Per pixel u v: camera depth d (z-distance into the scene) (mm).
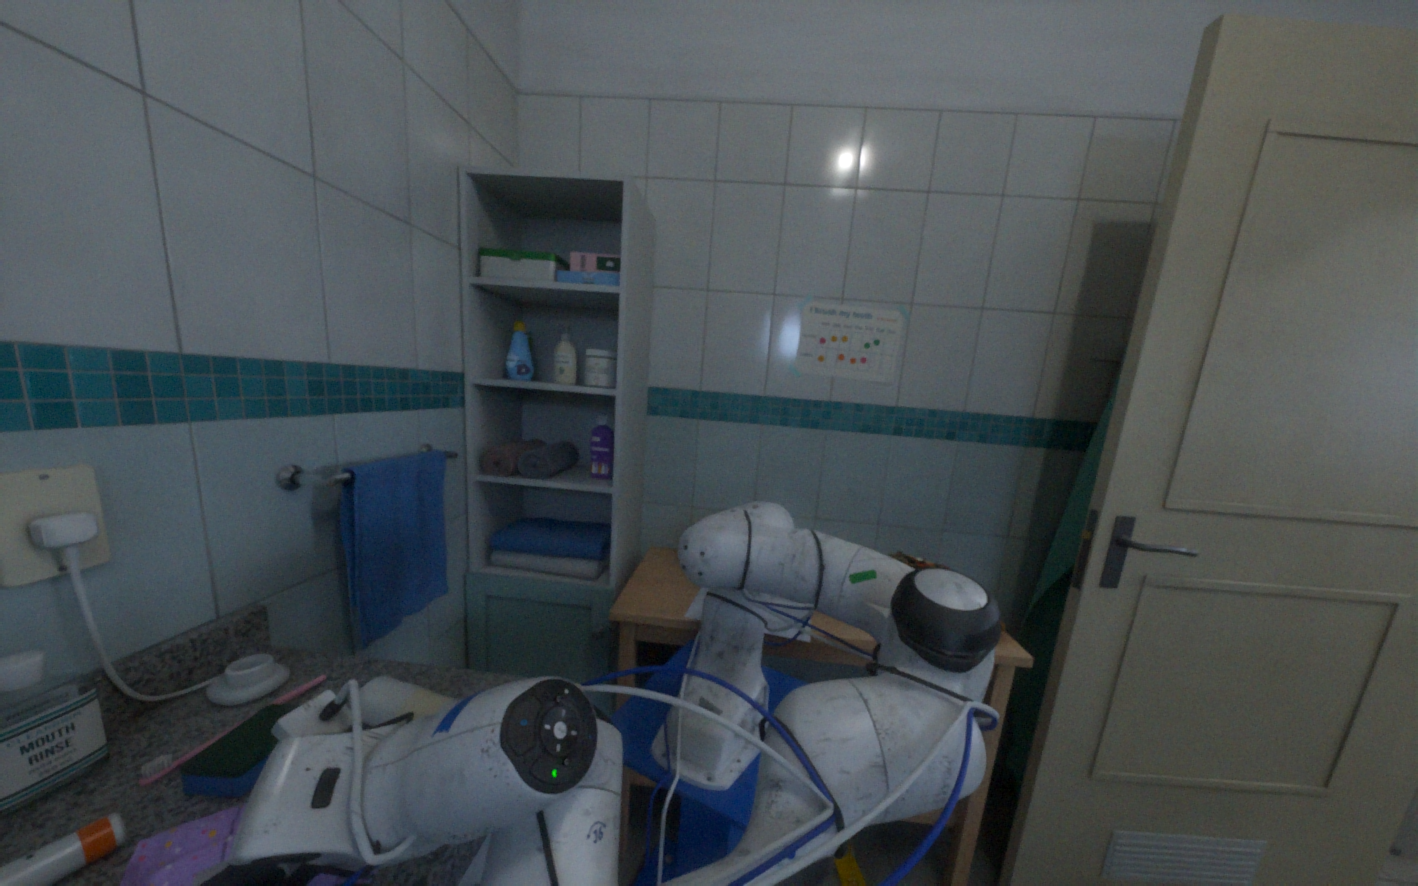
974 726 370
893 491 1360
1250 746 1047
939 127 1179
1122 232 1190
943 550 1381
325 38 705
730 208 1253
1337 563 962
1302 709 1028
